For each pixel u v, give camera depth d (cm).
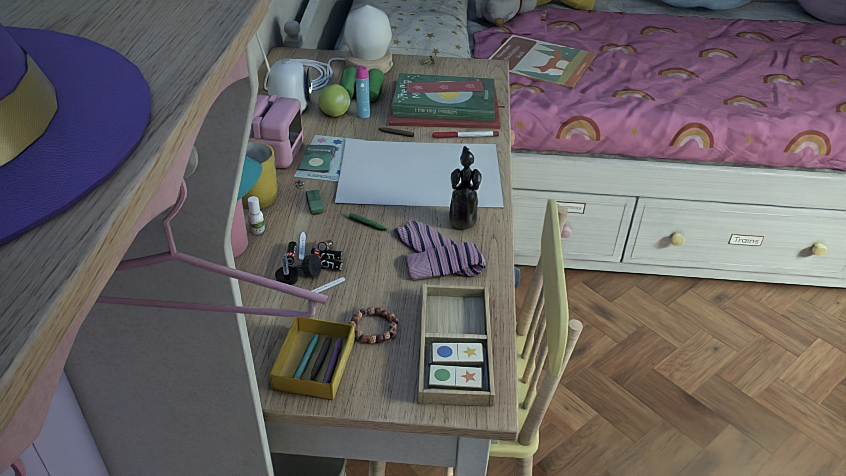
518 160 196.8
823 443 175.4
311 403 94.0
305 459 152.9
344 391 95.6
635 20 236.0
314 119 149.9
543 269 127.8
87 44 47.6
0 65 37.0
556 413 180.0
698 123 187.7
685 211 203.0
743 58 217.2
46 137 38.6
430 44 198.1
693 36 227.4
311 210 124.4
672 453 171.9
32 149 37.6
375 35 159.5
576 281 217.9
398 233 120.5
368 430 97.4
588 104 190.8
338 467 145.5
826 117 189.2
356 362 99.5
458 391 93.1
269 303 107.9
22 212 33.7
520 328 144.2
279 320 105.3
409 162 138.2
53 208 34.0
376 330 104.3
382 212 126.0
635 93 197.2
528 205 205.8
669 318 206.9
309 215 124.7
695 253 212.1
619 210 204.5
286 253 116.8
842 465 170.7
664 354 196.2
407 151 141.2
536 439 126.2
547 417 179.0
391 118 149.0
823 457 172.3
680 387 187.5
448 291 108.7
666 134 188.9
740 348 198.7
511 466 168.0
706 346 198.9
